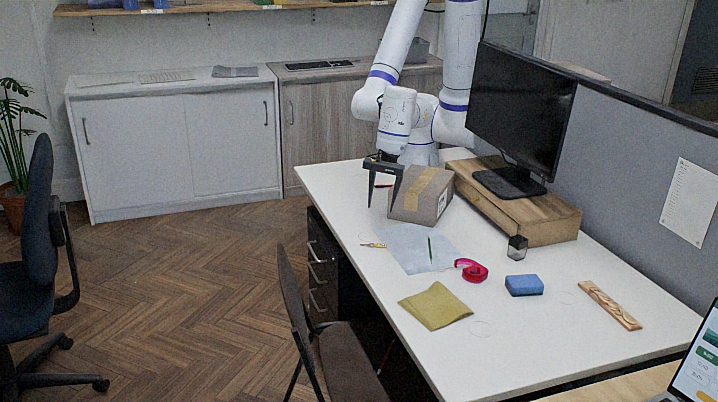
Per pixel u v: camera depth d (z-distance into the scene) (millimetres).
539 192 2012
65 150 3595
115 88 3230
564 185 2106
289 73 3574
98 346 2541
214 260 3169
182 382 2357
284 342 2584
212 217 3603
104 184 3420
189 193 3617
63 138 3600
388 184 2331
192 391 2315
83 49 3429
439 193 2008
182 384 2347
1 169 3557
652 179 1724
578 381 2182
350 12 3861
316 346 2562
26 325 1919
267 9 3678
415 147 2425
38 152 1841
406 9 1996
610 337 1515
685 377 1281
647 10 4643
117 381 2357
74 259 2092
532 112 1860
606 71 4764
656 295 1683
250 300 2853
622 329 1544
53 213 1949
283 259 1696
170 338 2594
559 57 4555
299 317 1574
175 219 3573
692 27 4872
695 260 1621
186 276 3028
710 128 1519
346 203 2177
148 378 2374
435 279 1740
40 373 2232
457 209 2146
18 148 3242
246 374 2402
